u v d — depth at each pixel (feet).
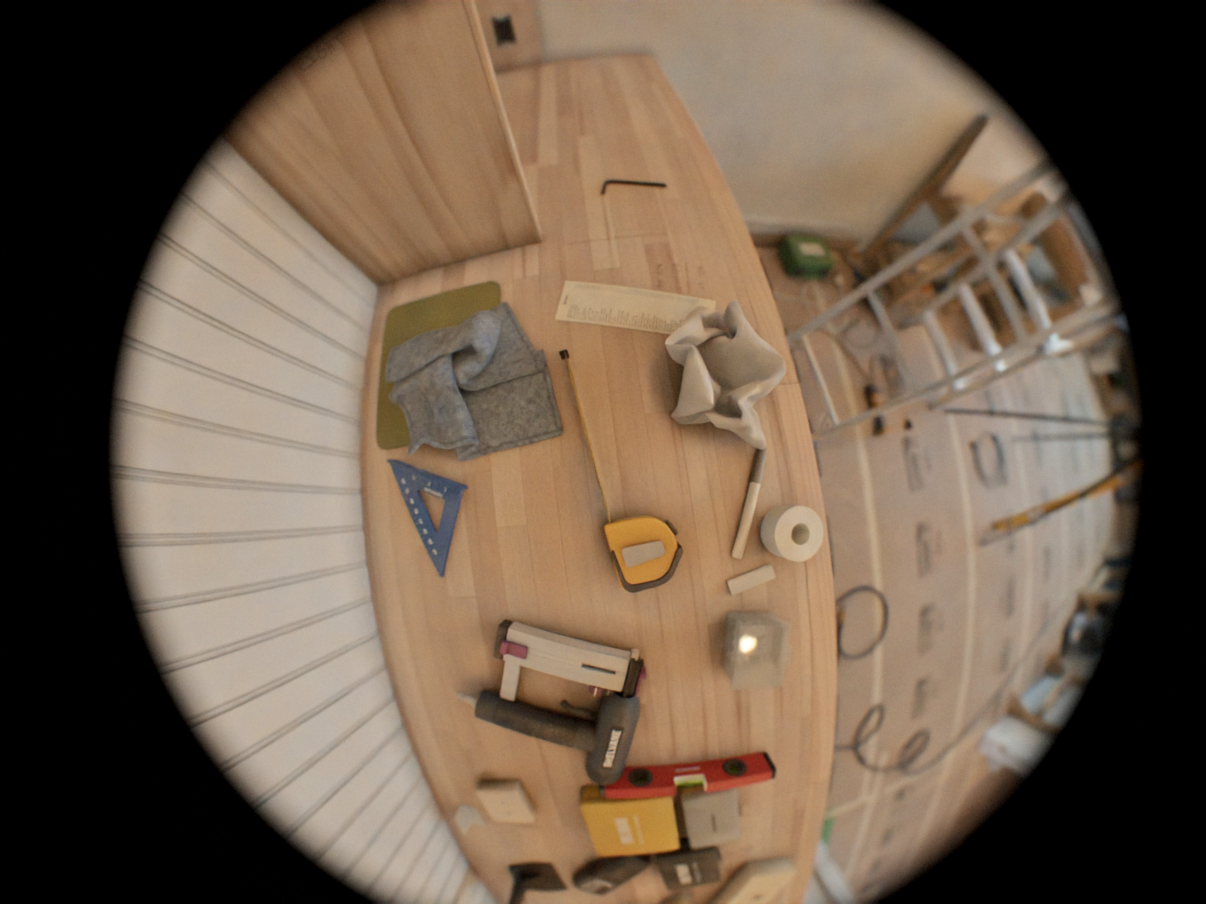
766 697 1.039
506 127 0.740
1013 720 2.921
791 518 1.023
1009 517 3.620
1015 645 3.543
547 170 1.434
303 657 0.670
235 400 0.585
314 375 0.938
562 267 1.318
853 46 1.314
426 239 1.140
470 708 1.031
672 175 1.422
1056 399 4.423
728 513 1.155
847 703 3.612
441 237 1.156
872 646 3.754
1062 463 4.155
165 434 0.342
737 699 1.041
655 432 1.202
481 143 0.776
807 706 1.026
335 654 0.815
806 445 1.194
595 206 1.380
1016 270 1.761
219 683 0.339
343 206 0.808
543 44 1.556
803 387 4.361
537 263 1.323
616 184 1.407
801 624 1.086
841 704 3.615
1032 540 3.902
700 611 1.101
